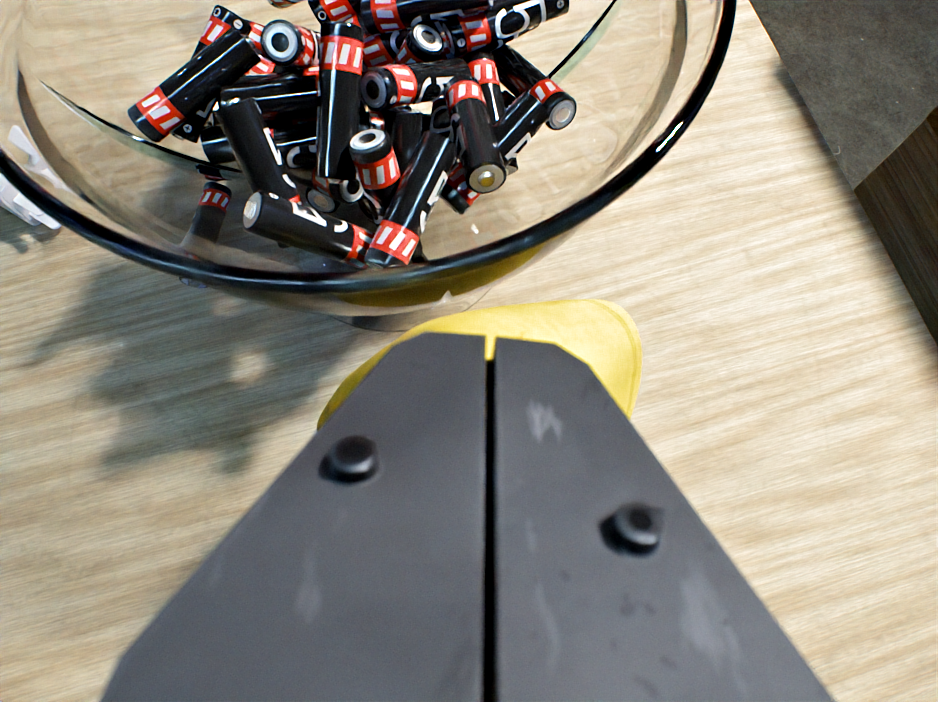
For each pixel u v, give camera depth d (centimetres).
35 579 27.3
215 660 5.9
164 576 27.4
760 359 31.3
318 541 7.0
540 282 32.4
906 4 137.9
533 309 17.0
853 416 30.4
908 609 27.6
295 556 6.8
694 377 30.9
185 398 30.0
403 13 23.2
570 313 17.9
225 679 5.7
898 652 27.0
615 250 33.1
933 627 27.4
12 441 29.2
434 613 6.4
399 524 7.3
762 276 32.8
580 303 19.8
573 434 8.8
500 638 6.3
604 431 8.9
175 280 32.0
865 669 26.8
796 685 6.2
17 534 27.8
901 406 30.7
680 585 7.0
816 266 33.0
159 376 30.4
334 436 8.3
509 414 9.0
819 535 28.6
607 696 5.9
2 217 33.0
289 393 30.2
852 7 137.1
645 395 30.6
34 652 26.3
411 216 20.7
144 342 30.9
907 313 32.3
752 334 31.7
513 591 6.7
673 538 7.5
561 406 9.2
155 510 28.3
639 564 7.2
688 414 30.3
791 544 28.4
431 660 6.0
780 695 6.1
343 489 7.6
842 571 28.1
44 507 28.3
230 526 28.2
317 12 25.3
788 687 6.2
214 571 6.6
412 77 21.8
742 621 6.7
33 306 31.4
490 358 10.9
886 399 30.8
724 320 31.9
